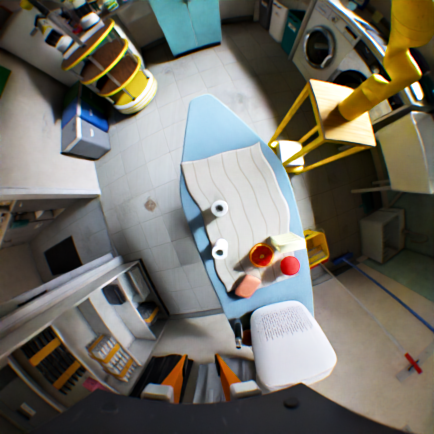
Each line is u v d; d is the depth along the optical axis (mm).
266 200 430
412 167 438
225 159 425
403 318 386
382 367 244
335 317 774
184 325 1291
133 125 1302
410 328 294
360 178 1158
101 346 613
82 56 385
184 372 73
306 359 217
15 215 699
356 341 500
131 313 1057
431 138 329
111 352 622
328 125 394
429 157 401
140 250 1455
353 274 1079
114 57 581
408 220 801
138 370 704
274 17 713
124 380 558
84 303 705
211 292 1438
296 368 204
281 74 1100
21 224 822
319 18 391
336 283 1106
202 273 1419
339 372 384
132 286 1390
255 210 436
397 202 918
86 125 965
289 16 556
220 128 416
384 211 1043
